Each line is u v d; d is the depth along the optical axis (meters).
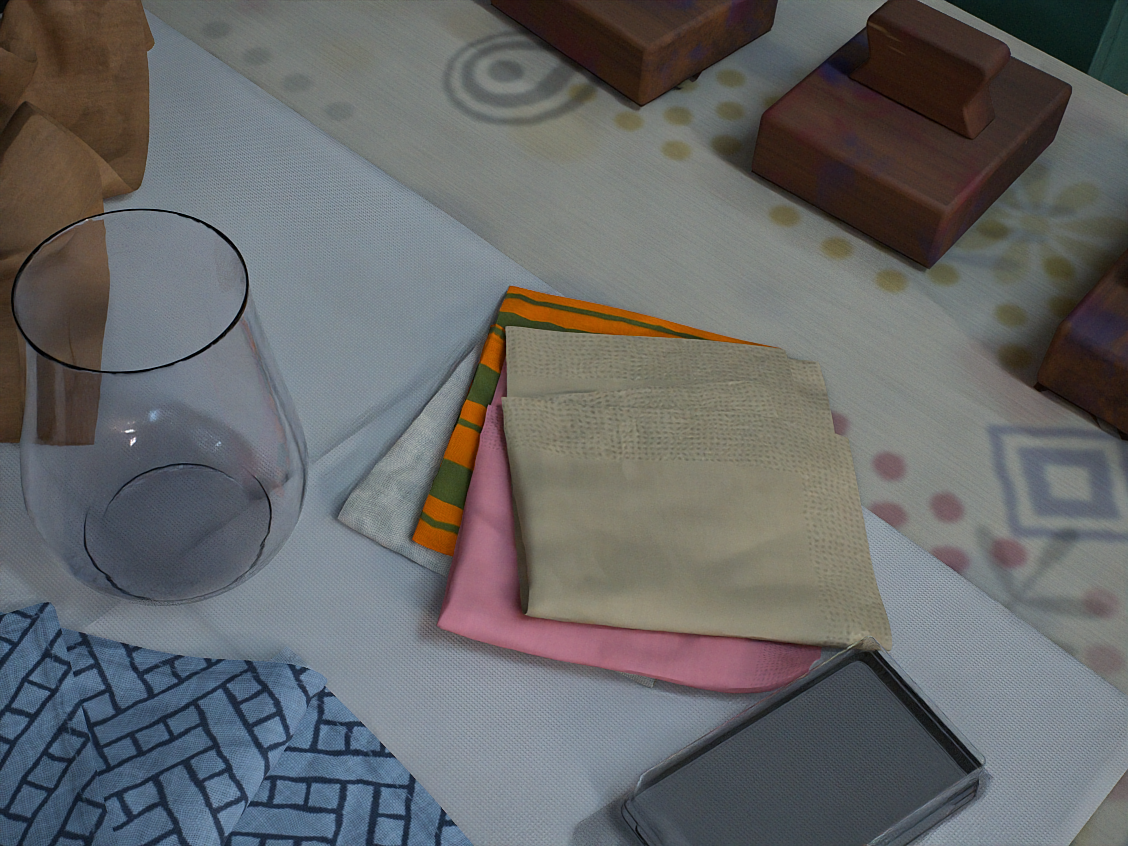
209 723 0.504
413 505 0.566
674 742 0.520
